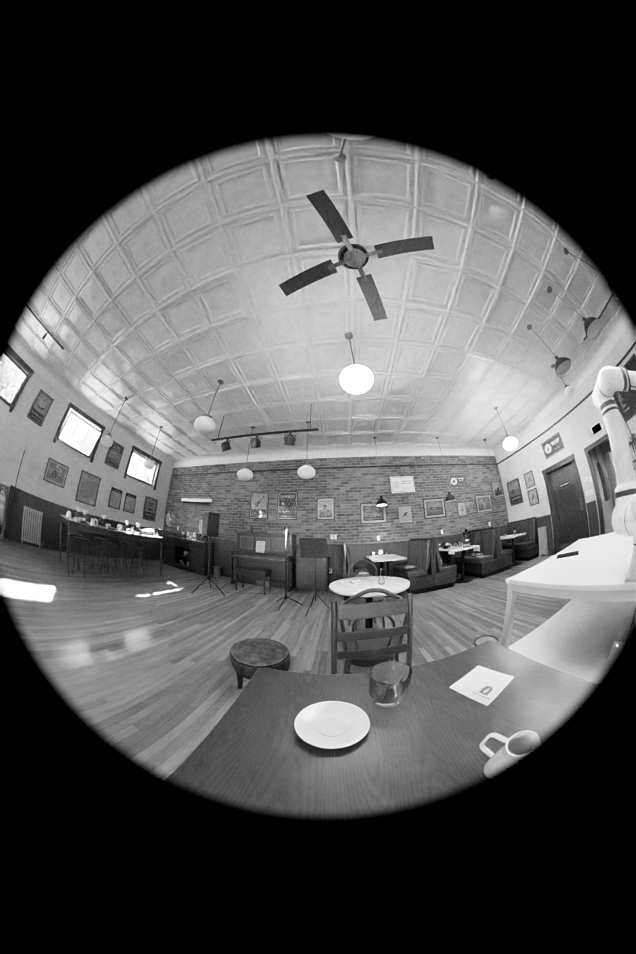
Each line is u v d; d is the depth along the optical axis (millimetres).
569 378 1379
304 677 337
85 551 1910
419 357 2297
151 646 766
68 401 1419
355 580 1676
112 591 1297
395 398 3238
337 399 3331
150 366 1999
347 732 132
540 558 2415
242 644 887
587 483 1369
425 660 983
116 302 724
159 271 721
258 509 4929
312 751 87
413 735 96
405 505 4644
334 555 4400
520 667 135
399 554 4254
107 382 1855
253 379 2779
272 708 201
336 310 1727
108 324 926
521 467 3607
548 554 2251
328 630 1846
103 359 1378
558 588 329
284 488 5074
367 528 4555
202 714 342
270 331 1971
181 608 1788
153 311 1170
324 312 1755
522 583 587
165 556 4165
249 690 250
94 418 2345
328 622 2090
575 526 1658
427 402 3257
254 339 2061
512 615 594
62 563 905
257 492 5081
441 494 4630
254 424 4045
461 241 548
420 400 3211
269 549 4189
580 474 1574
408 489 4765
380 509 4660
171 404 2992
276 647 918
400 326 1844
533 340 1255
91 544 2151
